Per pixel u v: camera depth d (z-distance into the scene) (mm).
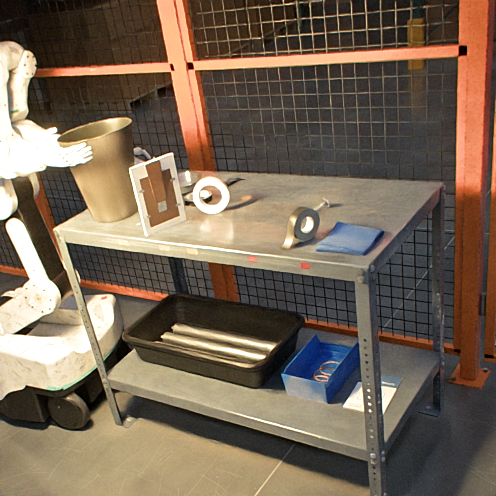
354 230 1986
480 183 2349
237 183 2551
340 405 2416
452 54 2200
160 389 2689
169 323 3027
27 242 2735
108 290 3811
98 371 2970
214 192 2516
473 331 2664
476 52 2145
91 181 2352
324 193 2322
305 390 2449
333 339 2767
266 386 2584
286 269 1998
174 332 2984
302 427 2354
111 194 2385
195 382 2687
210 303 2938
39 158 2230
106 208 2412
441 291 2406
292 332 2607
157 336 2971
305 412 2417
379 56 2328
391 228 2009
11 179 2644
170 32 2709
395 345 2658
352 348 2513
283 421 2398
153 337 2953
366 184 2321
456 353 2777
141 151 2608
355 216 2123
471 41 2137
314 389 2418
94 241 2409
